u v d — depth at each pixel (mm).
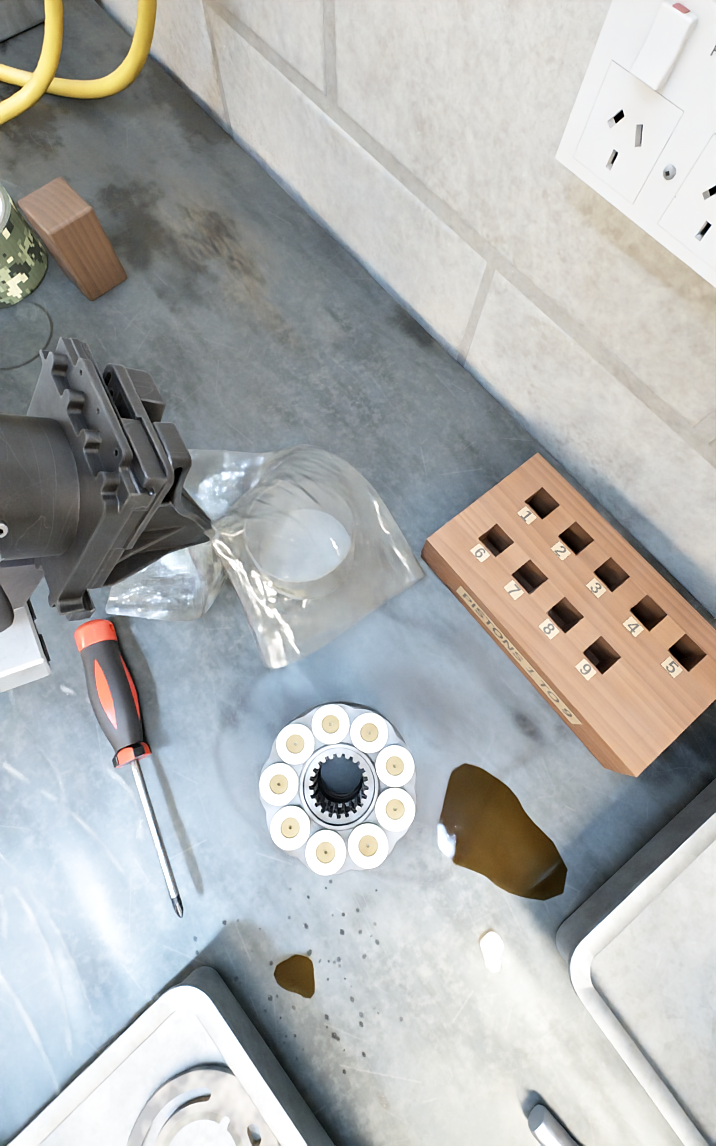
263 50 457
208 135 565
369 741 304
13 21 599
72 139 562
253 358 480
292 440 455
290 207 535
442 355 482
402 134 385
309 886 354
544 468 399
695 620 365
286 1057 326
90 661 372
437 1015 333
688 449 352
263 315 494
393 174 421
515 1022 332
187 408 464
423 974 339
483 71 305
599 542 381
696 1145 275
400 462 449
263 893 353
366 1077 323
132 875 356
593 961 339
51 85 568
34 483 185
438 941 345
